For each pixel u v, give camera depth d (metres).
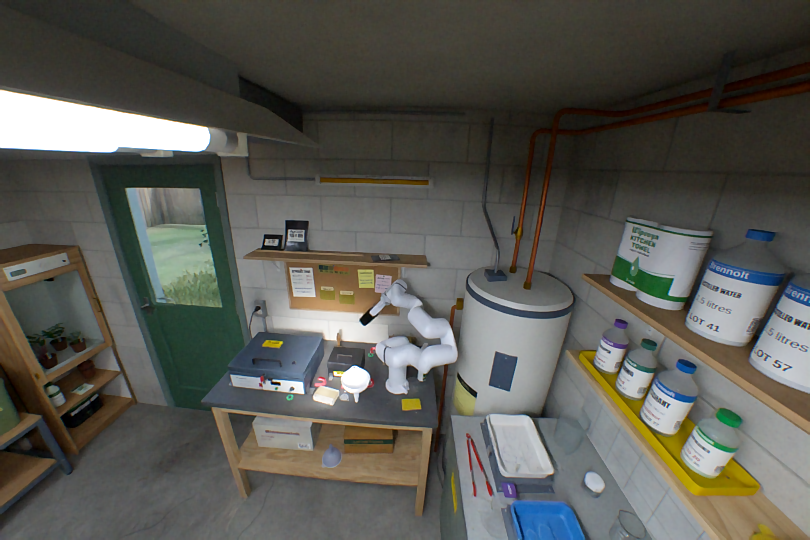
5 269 1.346
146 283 1.768
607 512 0.833
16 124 0.103
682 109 0.674
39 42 0.081
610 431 0.985
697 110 0.635
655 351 0.830
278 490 1.612
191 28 0.557
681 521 0.686
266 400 1.299
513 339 1.134
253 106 0.229
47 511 1.396
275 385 1.337
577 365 0.948
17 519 1.347
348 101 1.254
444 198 1.481
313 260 1.454
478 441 1.091
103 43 0.137
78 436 1.750
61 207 1.621
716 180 0.668
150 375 2.041
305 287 1.685
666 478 0.573
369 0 0.464
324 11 0.501
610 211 1.076
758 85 0.575
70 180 1.560
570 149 1.361
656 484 0.773
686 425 0.682
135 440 1.843
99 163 1.506
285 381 1.324
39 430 1.449
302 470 1.463
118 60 0.114
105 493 1.510
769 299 0.483
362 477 1.443
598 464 0.988
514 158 1.393
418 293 1.668
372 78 0.910
